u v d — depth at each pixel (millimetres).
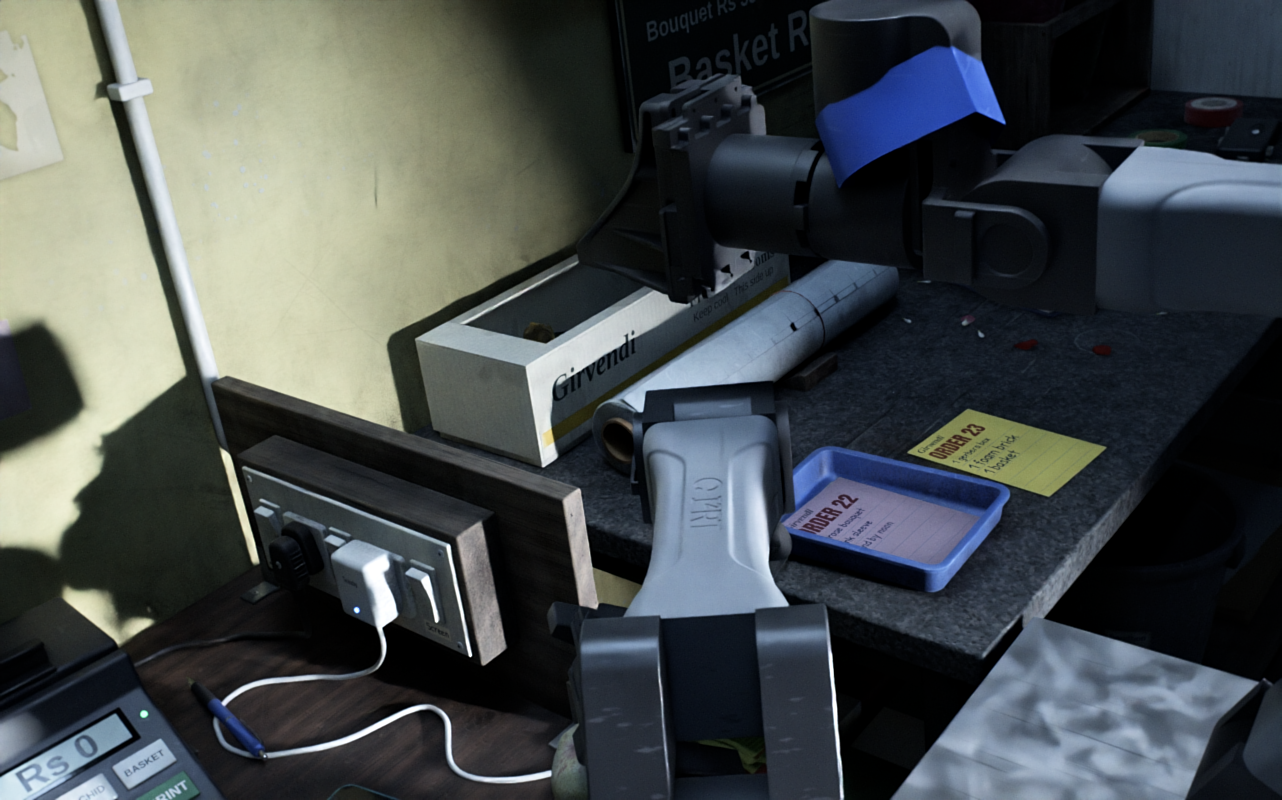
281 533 1056
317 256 1258
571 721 1016
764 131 705
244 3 1149
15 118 1018
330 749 1017
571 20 1457
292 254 1236
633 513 1196
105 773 927
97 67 1060
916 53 586
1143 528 1866
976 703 925
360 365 1322
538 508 935
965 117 600
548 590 967
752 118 693
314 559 1047
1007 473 1187
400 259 1336
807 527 1133
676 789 509
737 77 696
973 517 1119
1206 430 2587
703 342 1322
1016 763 869
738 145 664
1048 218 569
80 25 1043
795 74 1779
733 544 561
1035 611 1029
